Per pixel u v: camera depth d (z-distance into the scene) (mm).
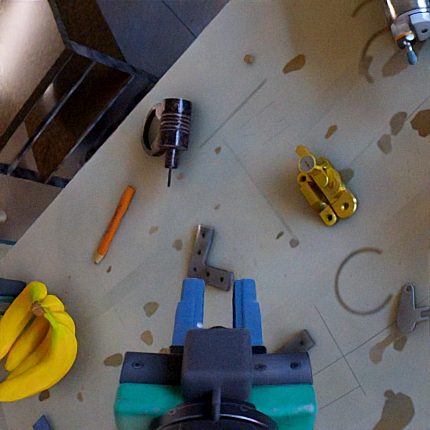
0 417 779
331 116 544
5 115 1887
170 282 623
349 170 512
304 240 522
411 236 447
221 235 594
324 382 453
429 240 433
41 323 712
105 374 647
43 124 1923
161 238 653
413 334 412
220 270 574
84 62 2140
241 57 649
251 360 185
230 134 628
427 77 481
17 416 748
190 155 661
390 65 512
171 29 2096
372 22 539
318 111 556
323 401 445
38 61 1825
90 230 748
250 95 624
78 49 1783
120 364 635
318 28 585
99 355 665
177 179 664
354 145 516
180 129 648
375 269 461
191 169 653
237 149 615
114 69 1993
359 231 485
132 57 2211
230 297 560
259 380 192
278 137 581
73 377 686
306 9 603
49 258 796
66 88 2177
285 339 499
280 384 190
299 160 523
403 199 464
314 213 524
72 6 2328
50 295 701
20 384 643
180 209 646
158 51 2112
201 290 266
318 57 575
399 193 468
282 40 614
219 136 638
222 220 600
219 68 669
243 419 166
